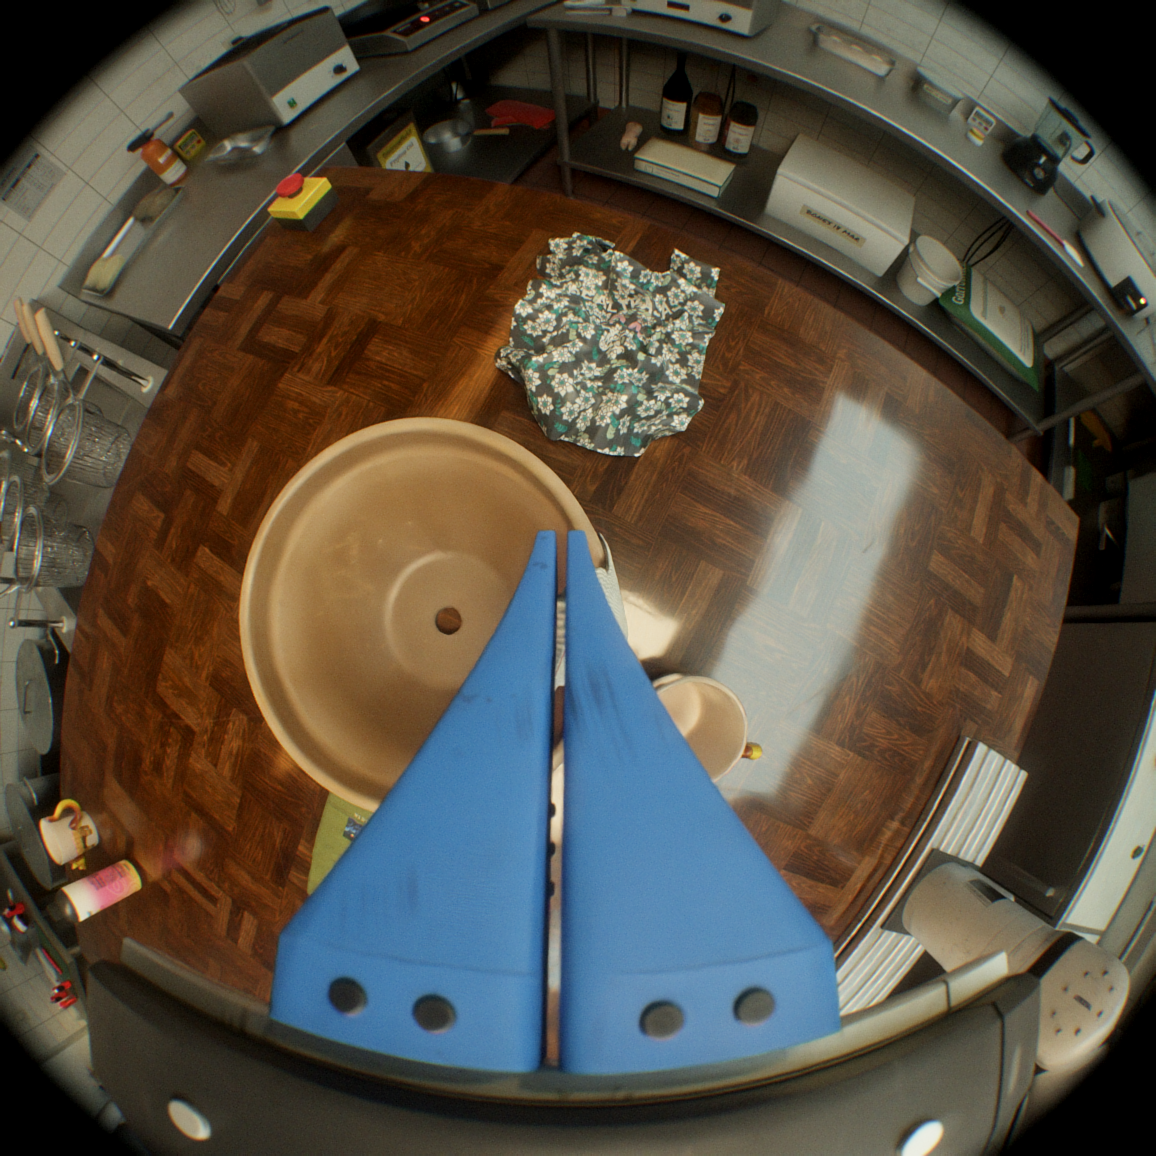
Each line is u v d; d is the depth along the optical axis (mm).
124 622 478
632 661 74
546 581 89
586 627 80
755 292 447
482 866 50
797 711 425
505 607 437
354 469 360
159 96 354
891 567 425
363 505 387
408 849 51
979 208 826
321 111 587
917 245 977
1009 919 223
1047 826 629
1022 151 388
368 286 475
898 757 415
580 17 571
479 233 470
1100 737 576
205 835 457
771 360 442
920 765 412
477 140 1245
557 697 361
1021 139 361
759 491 437
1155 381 438
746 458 440
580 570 91
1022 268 899
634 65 1013
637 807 56
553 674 86
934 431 428
